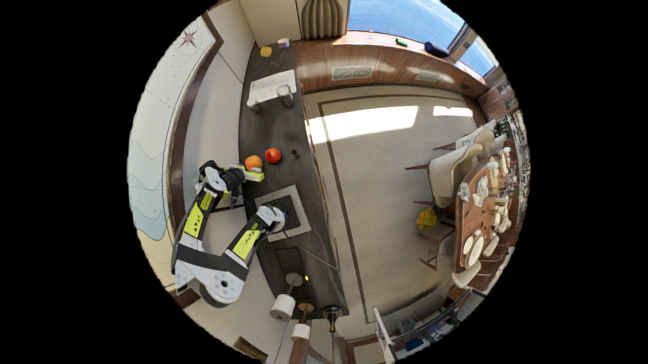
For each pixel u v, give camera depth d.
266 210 0.351
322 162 1.382
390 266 1.201
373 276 1.185
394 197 1.324
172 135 0.159
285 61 0.611
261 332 0.181
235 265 0.133
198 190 0.224
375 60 1.058
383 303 1.102
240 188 0.483
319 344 0.371
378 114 1.471
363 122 1.453
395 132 1.437
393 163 1.380
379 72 1.253
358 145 1.410
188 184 0.225
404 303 1.078
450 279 0.570
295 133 0.535
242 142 0.531
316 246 0.467
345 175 1.361
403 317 0.836
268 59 0.620
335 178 1.357
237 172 0.344
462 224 0.557
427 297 0.880
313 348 0.282
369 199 1.323
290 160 0.518
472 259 0.486
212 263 0.099
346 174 1.363
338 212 1.305
